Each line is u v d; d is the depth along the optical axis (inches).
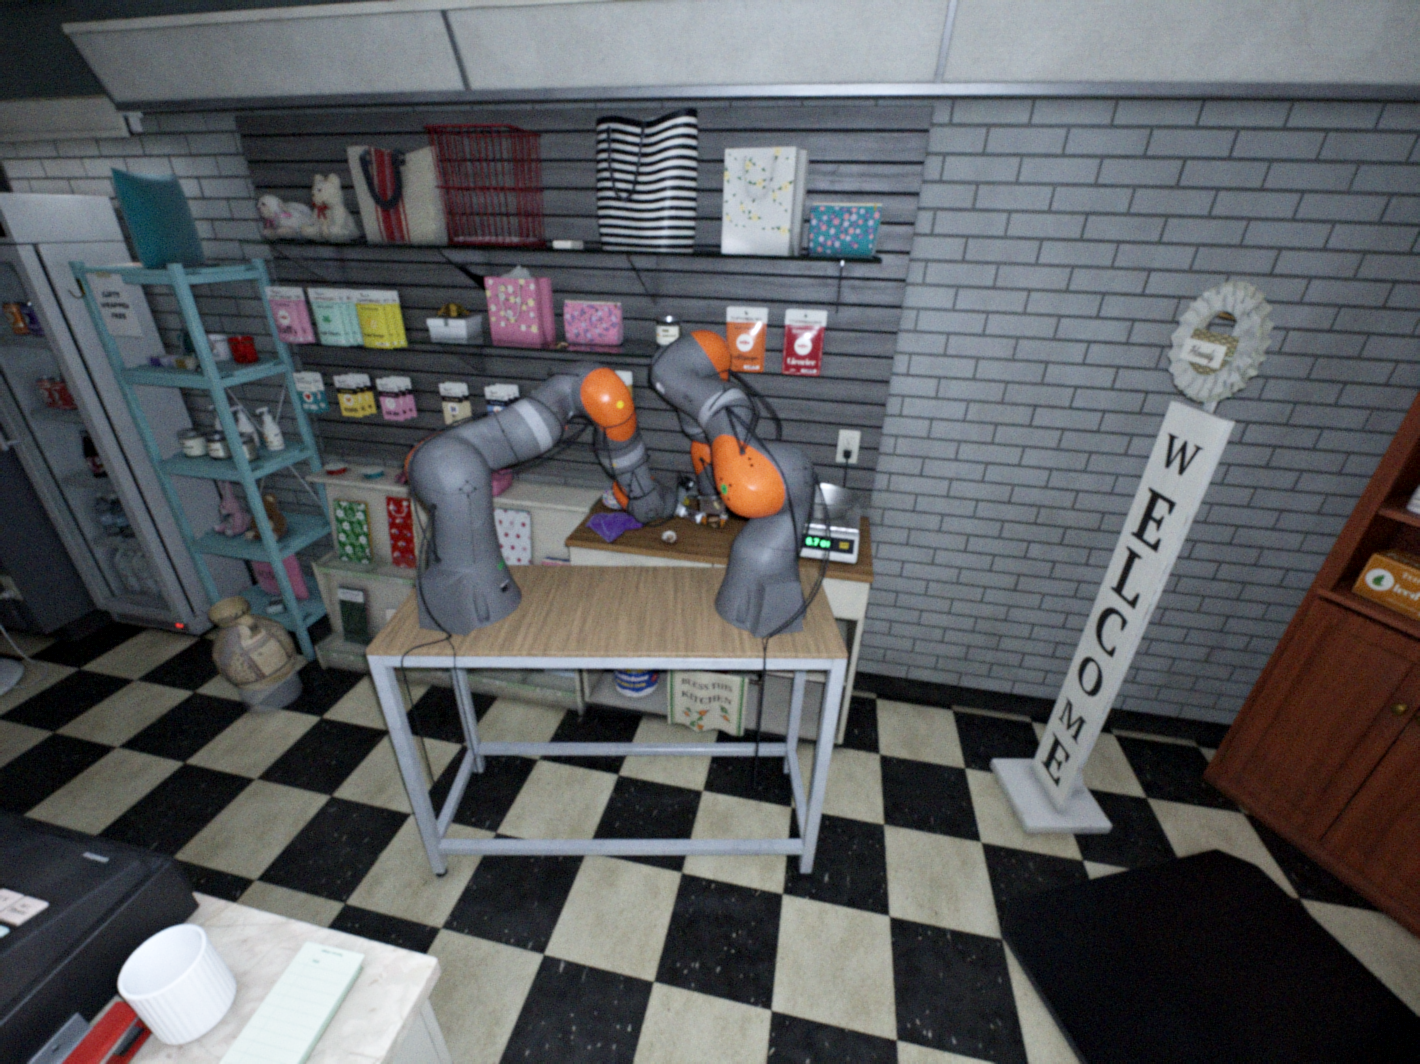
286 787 80.11
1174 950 63.14
